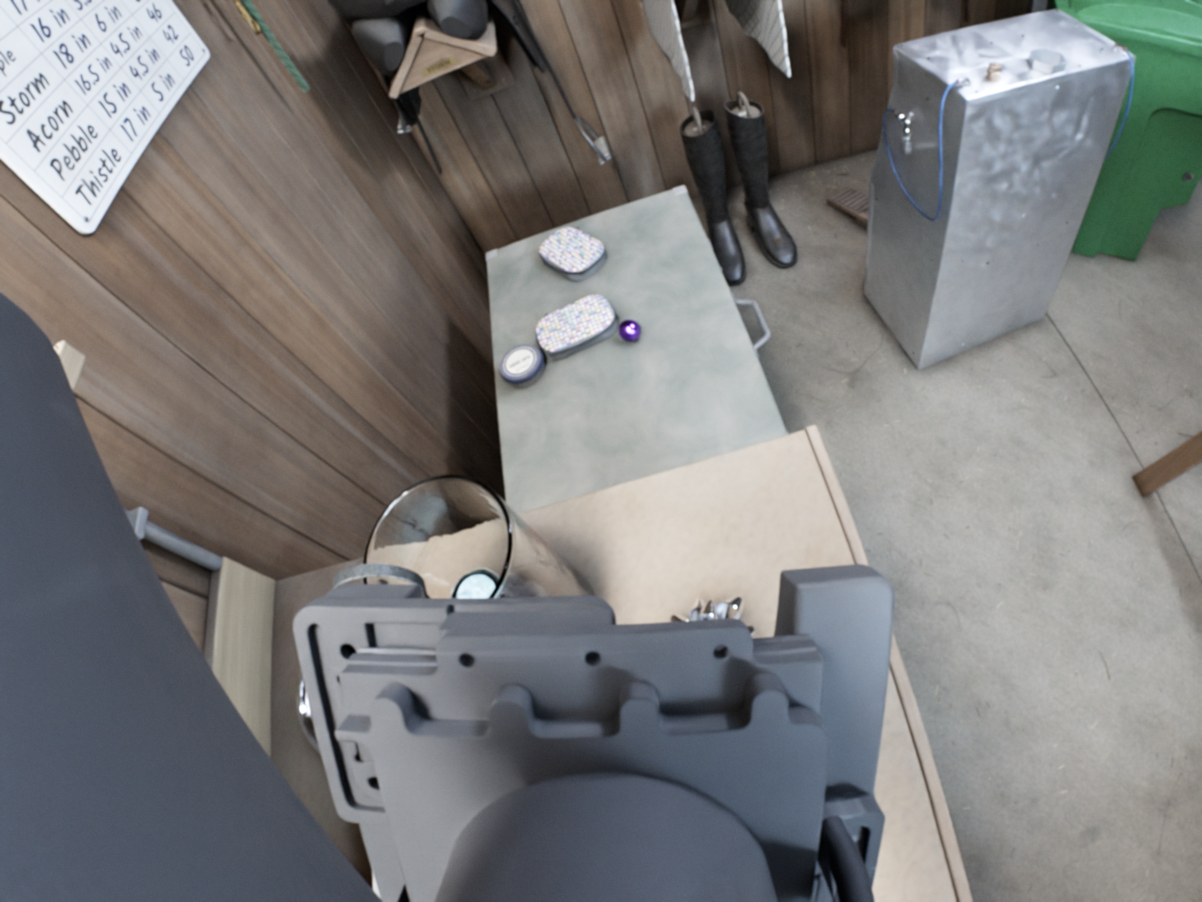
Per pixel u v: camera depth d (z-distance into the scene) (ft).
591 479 3.480
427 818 0.300
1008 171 3.404
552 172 6.351
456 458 4.697
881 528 4.629
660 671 0.306
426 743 0.294
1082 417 4.519
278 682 2.043
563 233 4.423
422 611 0.342
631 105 5.808
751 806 0.297
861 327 5.543
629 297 4.062
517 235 7.002
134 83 1.979
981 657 3.954
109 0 1.819
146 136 2.041
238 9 2.607
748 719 0.294
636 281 4.117
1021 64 2.919
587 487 3.462
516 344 4.135
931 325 4.647
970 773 3.606
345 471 3.138
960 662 3.986
